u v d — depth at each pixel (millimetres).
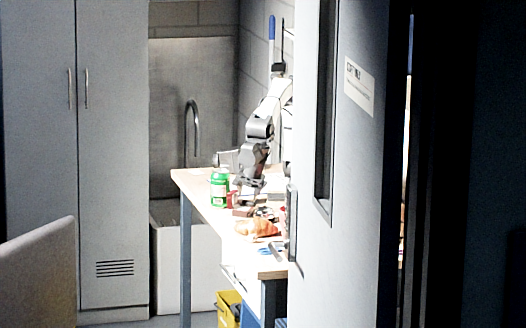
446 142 2704
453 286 2793
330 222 3314
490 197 2777
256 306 4030
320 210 3420
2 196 5738
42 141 5589
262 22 5848
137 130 5689
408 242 2823
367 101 2943
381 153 2845
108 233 5770
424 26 2679
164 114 6223
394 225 2878
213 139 6319
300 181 3664
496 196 2780
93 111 5616
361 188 3019
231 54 6238
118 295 5854
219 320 5556
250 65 6068
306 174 3586
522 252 2813
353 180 3088
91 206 5718
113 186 5723
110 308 5879
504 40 2695
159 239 5895
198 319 5955
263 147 4177
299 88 3642
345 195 3167
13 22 5432
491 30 2682
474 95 2708
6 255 4604
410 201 2800
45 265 4819
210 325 5890
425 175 2750
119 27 5556
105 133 5654
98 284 5816
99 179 5698
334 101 3235
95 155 5667
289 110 4384
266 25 5793
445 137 2701
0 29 5436
